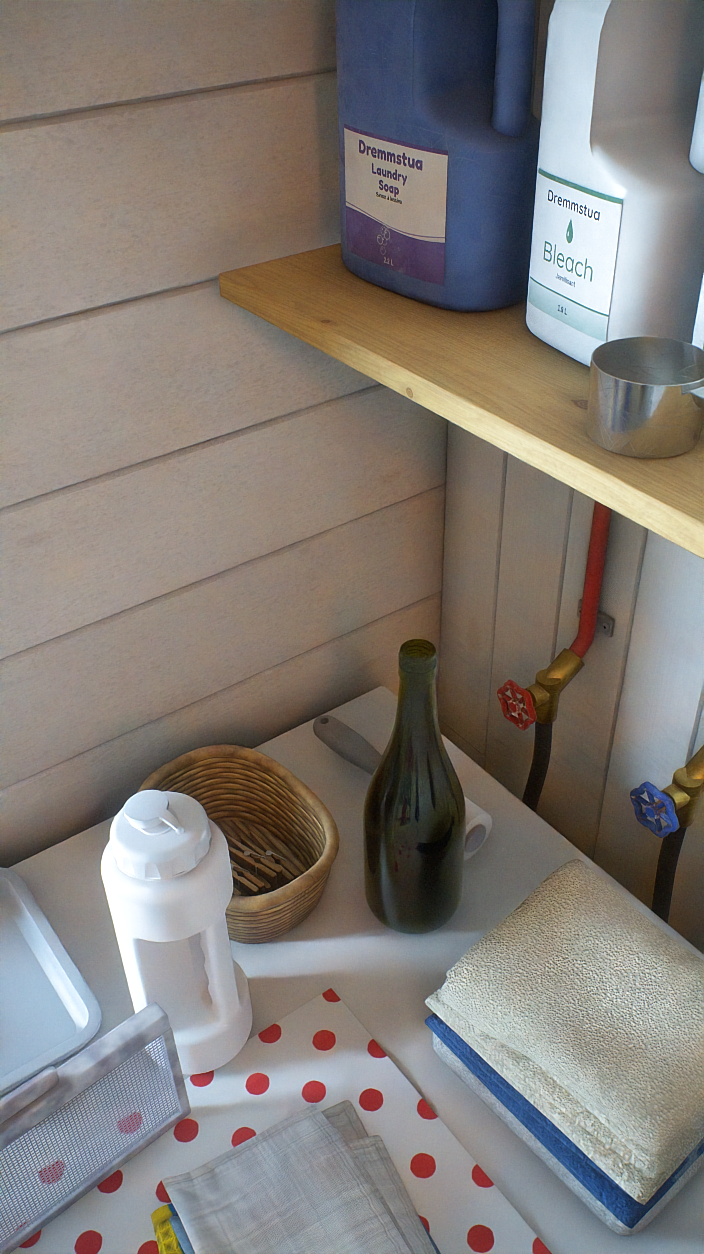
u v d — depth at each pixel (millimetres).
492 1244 747
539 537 1081
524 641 1165
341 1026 883
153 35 776
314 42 850
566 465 608
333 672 1221
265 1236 732
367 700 1208
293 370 989
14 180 767
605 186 626
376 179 769
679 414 582
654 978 789
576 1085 735
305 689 1207
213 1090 841
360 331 753
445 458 1162
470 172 714
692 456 600
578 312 679
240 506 1028
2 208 771
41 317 826
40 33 732
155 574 1007
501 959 812
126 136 799
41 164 773
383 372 720
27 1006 903
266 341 956
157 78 792
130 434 920
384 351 725
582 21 604
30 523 905
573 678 1119
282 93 854
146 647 1043
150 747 1109
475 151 706
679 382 627
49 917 980
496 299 766
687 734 1009
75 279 828
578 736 1149
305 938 956
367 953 942
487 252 744
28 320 821
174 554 1009
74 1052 865
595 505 969
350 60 746
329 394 1027
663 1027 765
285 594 1118
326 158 905
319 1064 856
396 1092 836
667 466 591
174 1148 805
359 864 1021
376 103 740
